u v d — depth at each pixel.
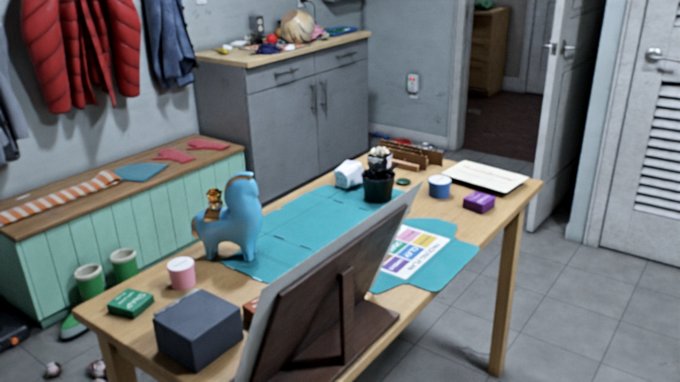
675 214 2.551
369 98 4.419
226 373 0.984
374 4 4.094
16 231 2.140
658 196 2.580
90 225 2.348
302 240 1.403
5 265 2.271
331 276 0.883
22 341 2.260
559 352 2.119
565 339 2.185
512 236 1.764
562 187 3.191
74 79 2.408
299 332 0.925
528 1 5.187
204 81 3.011
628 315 2.310
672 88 2.390
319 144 3.435
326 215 1.525
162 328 0.997
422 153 1.838
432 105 4.100
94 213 2.349
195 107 3.134
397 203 0.965
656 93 2.414
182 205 2.723
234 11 3.196
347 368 0.982
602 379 1.986
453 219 1.491
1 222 2.182
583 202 2.777
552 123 2.754
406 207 0.996
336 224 1.476
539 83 5.411
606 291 2.467
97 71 2.458
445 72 3.943
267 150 3.067
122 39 2.471
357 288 1.059
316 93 3.223
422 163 1.780
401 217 1.009
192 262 1.226
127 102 2.785
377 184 1.547
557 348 2.139
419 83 4.100
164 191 2.616
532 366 2.054
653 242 2.642
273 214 1.539
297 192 1.675
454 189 1.665
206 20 3.053
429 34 3.914
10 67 2.313
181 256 1.353
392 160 1.832
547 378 1.997
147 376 2.059
